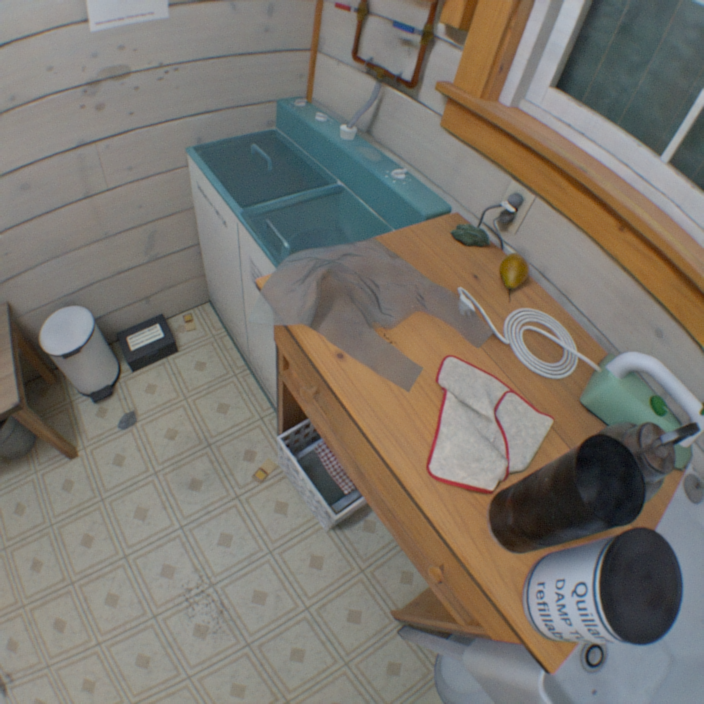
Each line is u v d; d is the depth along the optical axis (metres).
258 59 1.017
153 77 0.878
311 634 1.072
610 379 0.581
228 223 1.027
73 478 1.208
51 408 1.336
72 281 1.209
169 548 1.151
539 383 0.646
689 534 0.578
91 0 0.605
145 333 1.517
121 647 0.930
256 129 1.225
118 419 1.372
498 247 0.855
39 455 1.221
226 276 1.282
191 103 1.013
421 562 0.701
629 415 0.572
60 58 0.673
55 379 1.386
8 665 0.770
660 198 0.590
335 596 1.155
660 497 0.545
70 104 0.785
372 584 1.194
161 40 0.805
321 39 1.041
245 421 1.465
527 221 0.799
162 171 1.136
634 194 0.603
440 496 0.507
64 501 1.154
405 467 0.525
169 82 0.919
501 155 0.757
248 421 1.467
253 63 1.020
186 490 1.276
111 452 1.295
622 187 0.606
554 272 0.797
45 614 0.918
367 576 1.208
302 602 1.128
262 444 1.424
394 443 0.543
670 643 0.649
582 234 0.700
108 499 1.197
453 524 0.487
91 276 1.251
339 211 1.135
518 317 0.731
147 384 1.479
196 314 1.713
